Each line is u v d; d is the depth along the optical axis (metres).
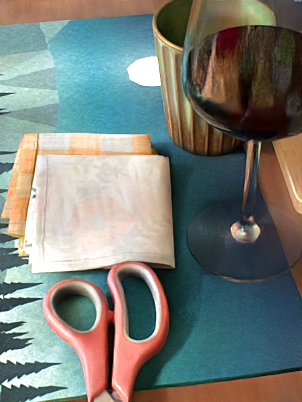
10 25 0.760
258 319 0.502
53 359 0.480
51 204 0.561
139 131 0.641
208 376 0.471
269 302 0.511
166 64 0.570
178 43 0.613
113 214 0.552
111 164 0.588
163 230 0.546
